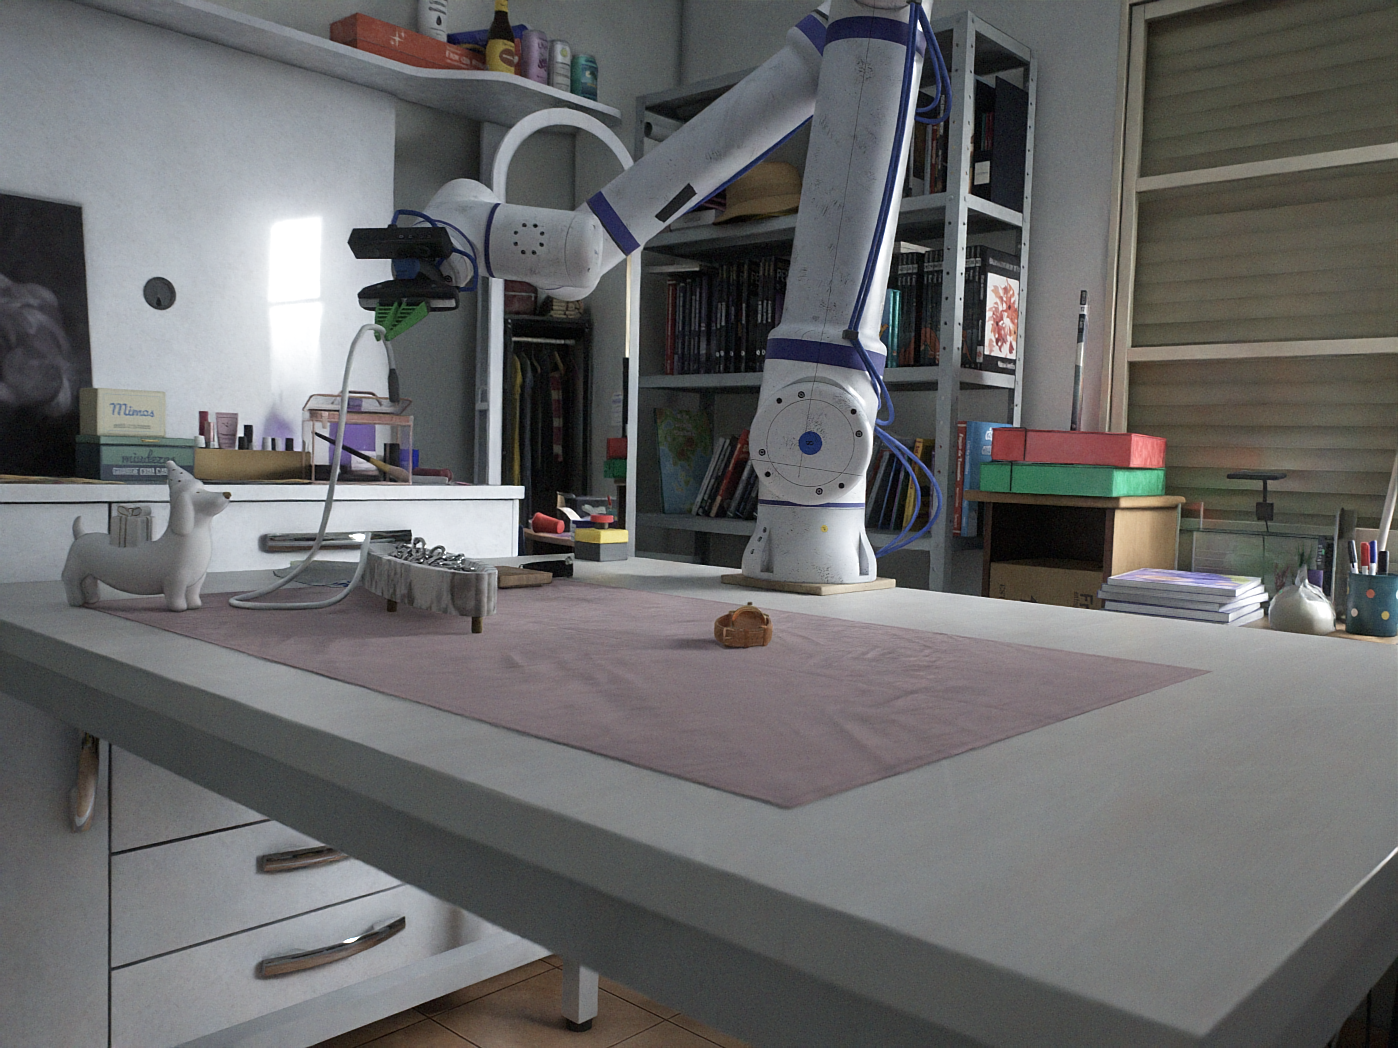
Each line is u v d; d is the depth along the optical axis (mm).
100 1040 1793
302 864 1993
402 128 2630
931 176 2539
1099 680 1029
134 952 1823
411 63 2443
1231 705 942
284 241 2385
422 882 708
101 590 1437
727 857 546
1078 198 2507
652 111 2943
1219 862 561
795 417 1471
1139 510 2217
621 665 1029
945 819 615
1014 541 2462
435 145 2697
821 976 493
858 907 490
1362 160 2149
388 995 1875
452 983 1967
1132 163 2433
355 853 759
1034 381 2585
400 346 2663
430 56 2474
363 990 1859
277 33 2194
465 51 2538
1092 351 2494
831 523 1662
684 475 3076
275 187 2363
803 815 615
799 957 500
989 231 2599
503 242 1543
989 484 2226
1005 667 1081
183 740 929
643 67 3168
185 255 2238
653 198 1663
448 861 689
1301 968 473
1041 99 2558
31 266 2017
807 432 1470
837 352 1472
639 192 1661
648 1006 2313
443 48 2496
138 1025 1834
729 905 527
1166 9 2379
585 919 608
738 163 1674
